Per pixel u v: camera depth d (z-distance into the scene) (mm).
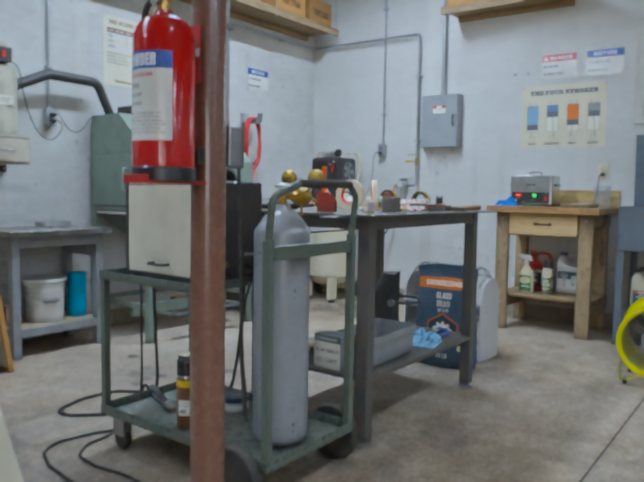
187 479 2056
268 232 1765
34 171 3850
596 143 4510
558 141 4669
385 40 5481
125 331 4171
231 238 2119
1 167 3667
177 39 1436
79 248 3886
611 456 2286
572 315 4672
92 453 2241
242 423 2200
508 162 4906
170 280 2214
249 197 2177
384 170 5577
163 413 2282
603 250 4428
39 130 3860
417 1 5302
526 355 3723
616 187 4447
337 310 5045
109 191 3993
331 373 2420
